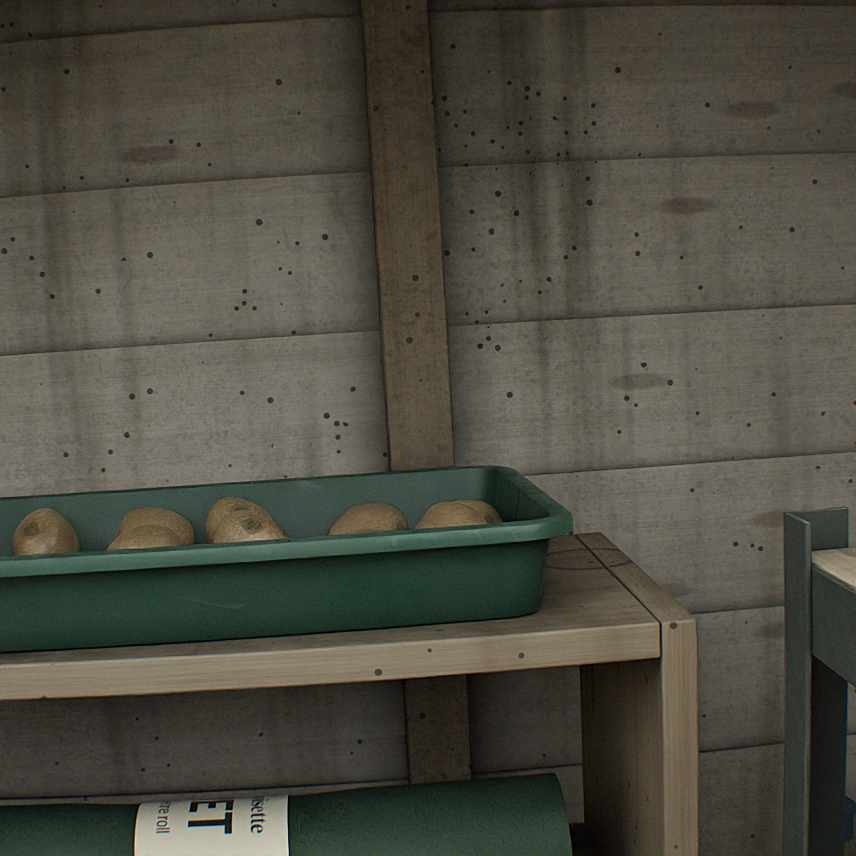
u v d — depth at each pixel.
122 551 0.681
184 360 0.972
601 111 0.974
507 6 0.964
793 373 1.000
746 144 0.984
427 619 0.714
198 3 0.950
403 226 0.926
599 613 0.718
